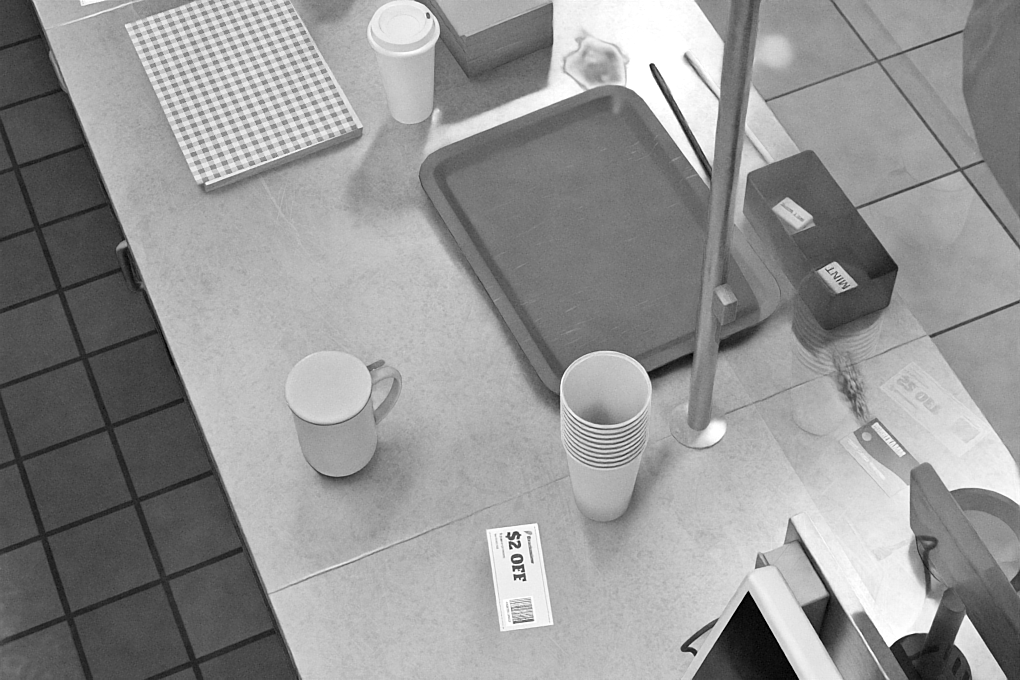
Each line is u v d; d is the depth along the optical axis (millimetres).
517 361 2033
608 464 1786
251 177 2199
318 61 2289
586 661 1821
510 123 2211
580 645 1832
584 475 1825
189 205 2177
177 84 2273
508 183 2178
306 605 1866
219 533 2954
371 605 1864
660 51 2301
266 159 2198
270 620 2861
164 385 3124
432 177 2165
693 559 1884
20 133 3468
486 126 2236
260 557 1900
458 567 1886
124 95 2283
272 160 2197
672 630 1838
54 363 3157
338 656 1832
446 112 2251
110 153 2228
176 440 3059
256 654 2828
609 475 1811
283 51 2301
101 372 3143
